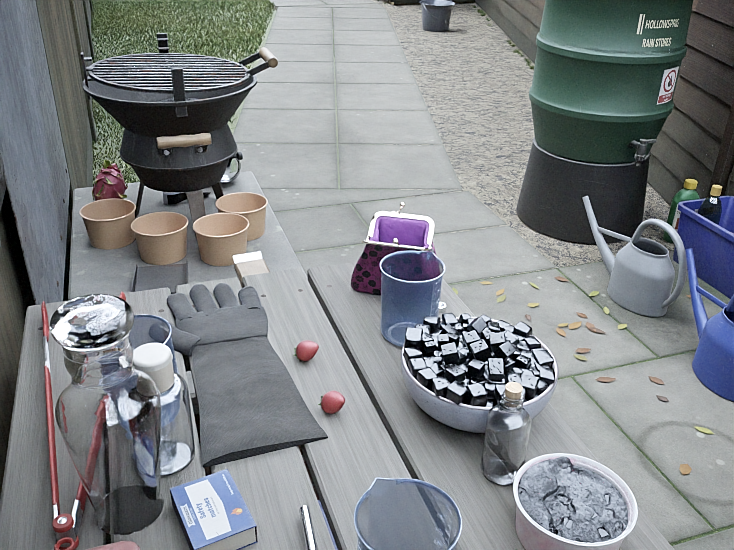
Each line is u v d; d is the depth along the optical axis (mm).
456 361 703
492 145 3707
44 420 720
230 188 1837
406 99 4411
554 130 2618
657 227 2884
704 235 2455
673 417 1864
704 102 2774
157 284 1397
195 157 1503
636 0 2297
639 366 2056
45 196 1260
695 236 2497
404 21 6721
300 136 3749
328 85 4649
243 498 638
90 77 1441
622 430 1820
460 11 7288
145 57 1601
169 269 1443
